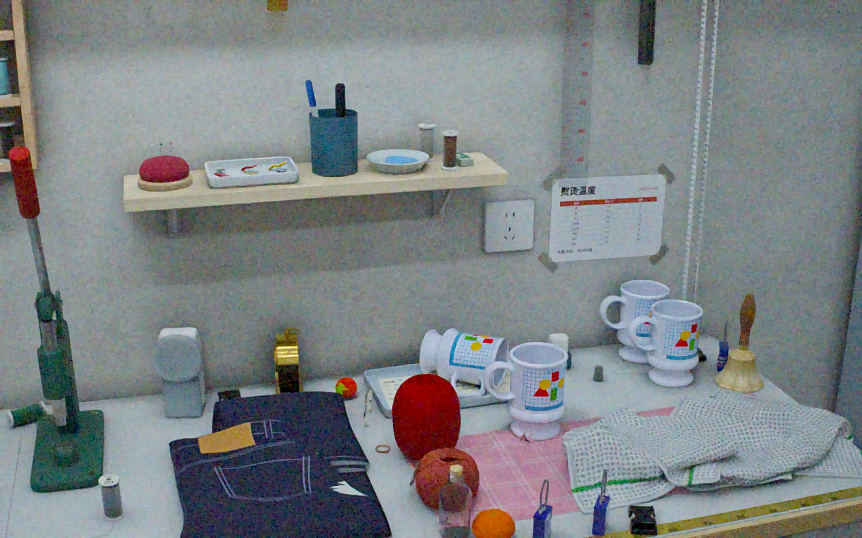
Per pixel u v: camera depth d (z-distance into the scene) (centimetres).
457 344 172.3
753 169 188.6
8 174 154.5
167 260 165.6
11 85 150.4
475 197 176.0
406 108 167.9
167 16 153.4
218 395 169.7
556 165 178.0
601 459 143.8
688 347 173.0
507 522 132.3
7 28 147.6
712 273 193.6
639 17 168.8
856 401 203.6
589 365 183.9
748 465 147.0
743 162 187.6
